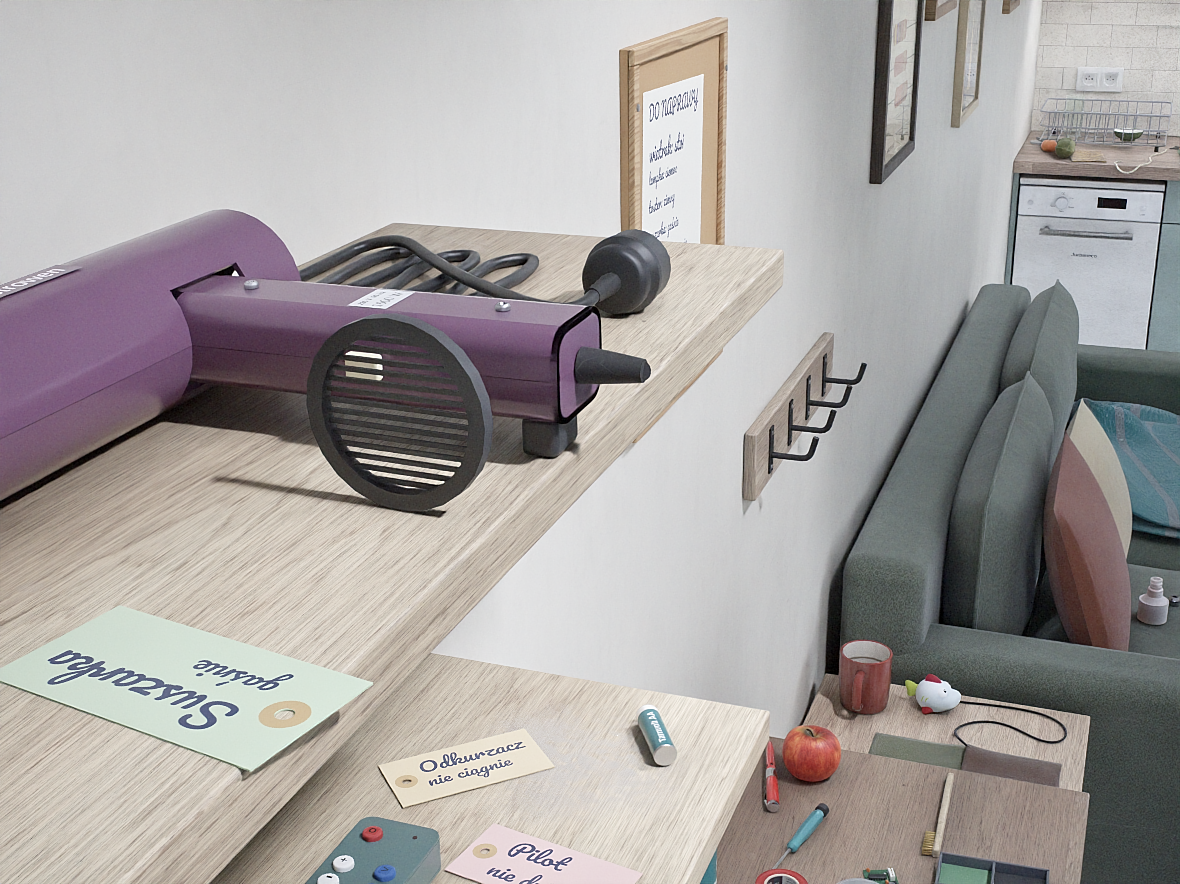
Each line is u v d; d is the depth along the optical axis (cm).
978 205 412.1
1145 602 292.7
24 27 62.3
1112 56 531.0
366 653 42.5
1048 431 299.8
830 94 213.8
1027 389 310.4
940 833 169.2
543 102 115.3
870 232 257.0
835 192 224.9
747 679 205.1
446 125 100.1
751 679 207.5
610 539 142.4
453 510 51.6
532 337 53.4
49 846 34.1
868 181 249.8
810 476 231.0
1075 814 174.2
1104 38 529.9
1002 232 488.5
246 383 58.3
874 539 255.5
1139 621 294.1
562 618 132.3
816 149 209.1
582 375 54.8
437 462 55.8
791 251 201.4
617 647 148.3
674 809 86.6
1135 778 242.9
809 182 207.2
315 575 47.0
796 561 228.0
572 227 124.0
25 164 63.3
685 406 161.5
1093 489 271.7
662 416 153.9
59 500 52.9
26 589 46.4
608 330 71.3
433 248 87.3
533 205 115.7
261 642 42.9
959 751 230.0
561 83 118.3
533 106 113.5
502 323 54.2
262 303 57.4
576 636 136.3
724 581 186.6
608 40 127.1
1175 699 237.1
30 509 52.2
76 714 39.4
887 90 245.0
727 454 181.0
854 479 269.6
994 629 263.0
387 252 84.4
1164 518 335.1
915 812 175.1
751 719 95.6
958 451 294.0
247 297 57.9
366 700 42.8
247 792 37.2
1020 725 237.3
